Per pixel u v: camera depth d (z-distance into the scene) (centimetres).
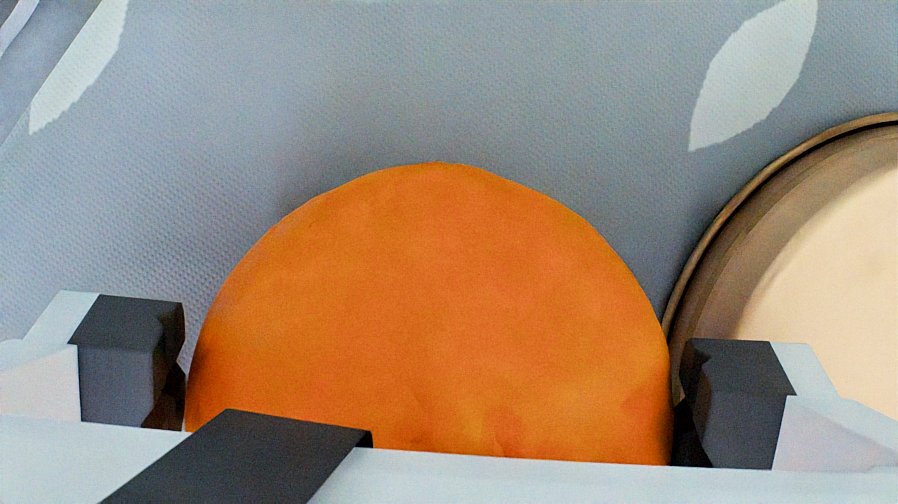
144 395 13.3
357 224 13.4
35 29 99.7
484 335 12.5
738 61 17.1
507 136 16.8
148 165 16.2
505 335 12.6
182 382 14.9
